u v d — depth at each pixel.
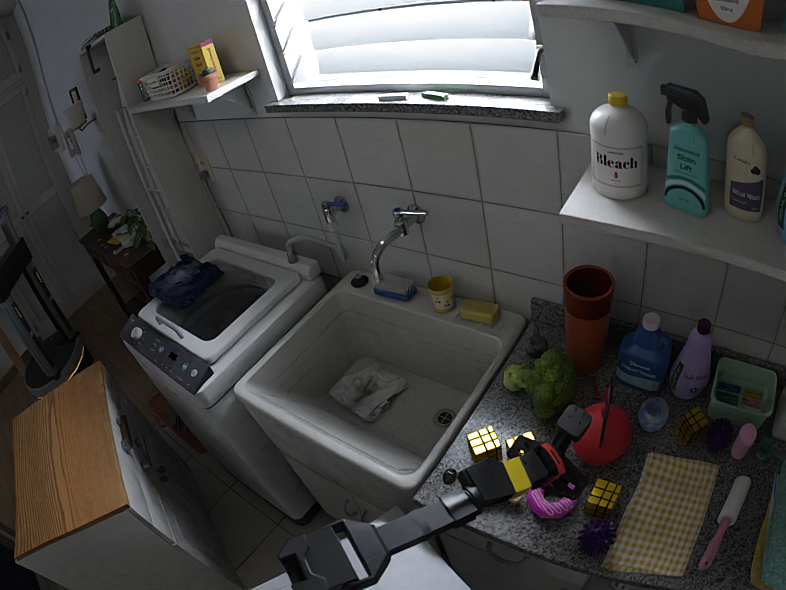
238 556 1.777
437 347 1.453
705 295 0.906
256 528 1.882
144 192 2.083
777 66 0.508
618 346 1.128
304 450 1.273
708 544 0.640
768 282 0.760
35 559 1.028
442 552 1.272
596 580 1.005
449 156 1.128
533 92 0.948
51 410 1.545
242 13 1.204
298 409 1.345
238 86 1.377
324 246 1.676
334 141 1.324
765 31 0.416
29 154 2.960
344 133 1.282
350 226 1.521
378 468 1.037
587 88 0.824
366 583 0.534
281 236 1.806
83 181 2.505
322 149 1.373
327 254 1.695
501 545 0.925
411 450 1.386
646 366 0.955
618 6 0.520
